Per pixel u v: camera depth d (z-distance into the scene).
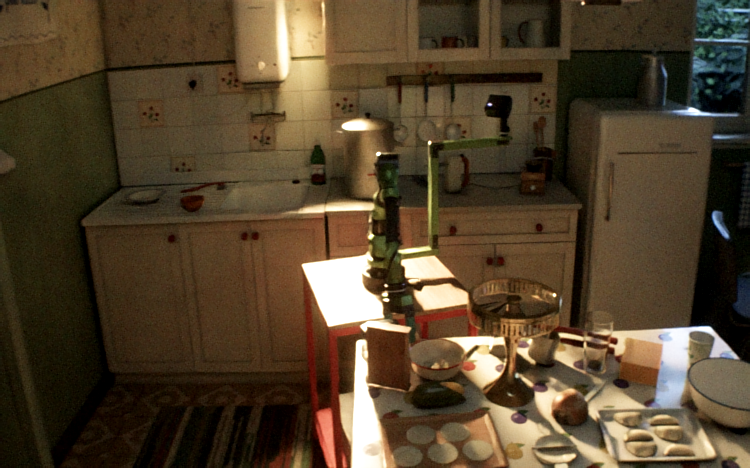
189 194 3.387
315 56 3.358
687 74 3.343
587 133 3.049
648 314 3.127
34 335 2.594
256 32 3.120
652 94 3.043
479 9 2.982
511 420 1.659
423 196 3.165
